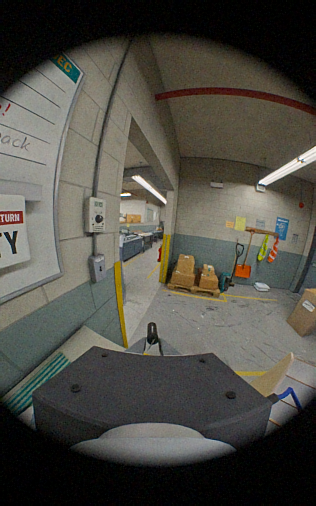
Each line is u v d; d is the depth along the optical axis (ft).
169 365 0.221
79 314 1.255
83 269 1.325
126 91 0.973
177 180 7.772
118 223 1.960
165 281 8.944
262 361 2.203
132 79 0.906
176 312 5.585
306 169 3.328
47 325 0.781
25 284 0.584
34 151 0.442
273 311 4.672
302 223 5.309
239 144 4.515
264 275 7.590
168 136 3.860
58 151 0.624
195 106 2.815
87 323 1.398
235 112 2.499
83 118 0.699
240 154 5.433
